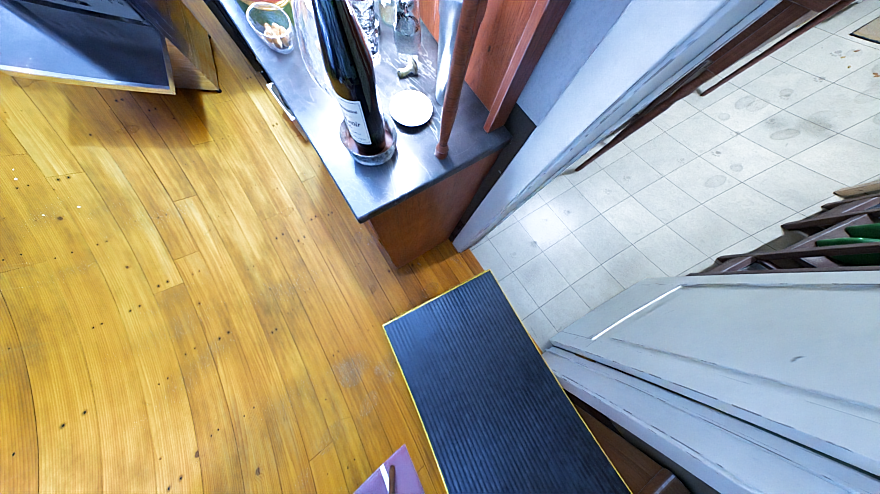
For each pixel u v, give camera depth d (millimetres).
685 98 1795
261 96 1616
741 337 804
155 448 1064
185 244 1298
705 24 276
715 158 1657
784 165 1645
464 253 1377
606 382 873
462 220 1074
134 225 1314
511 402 602
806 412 601
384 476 1049
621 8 314
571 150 431
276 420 1089
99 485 1041
